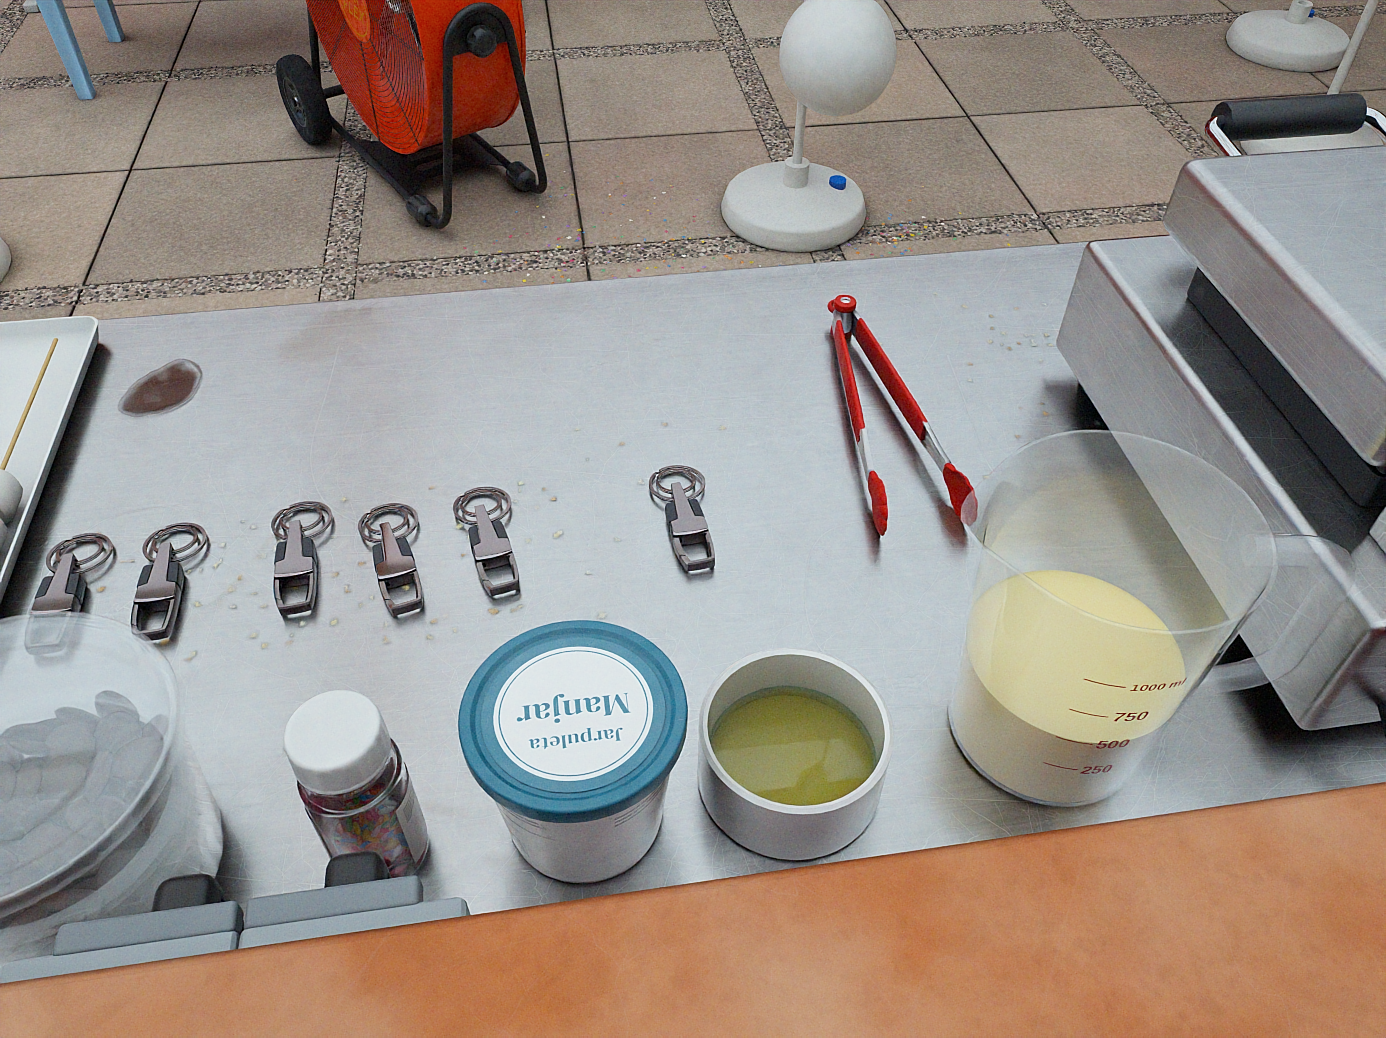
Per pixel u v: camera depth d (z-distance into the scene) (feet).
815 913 0.781
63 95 9.595
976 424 2.354
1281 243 1.778
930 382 2.453
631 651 1.564
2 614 1.960
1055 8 11.226
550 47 10.416
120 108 9.435
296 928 0.975
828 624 1.966
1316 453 1.796
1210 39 10.717
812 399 2.406
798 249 7.938
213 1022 0.724
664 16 10.959
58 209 8.268
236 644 1.919
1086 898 0.791
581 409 2.374
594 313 2.622
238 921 0.988
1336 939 0.772
